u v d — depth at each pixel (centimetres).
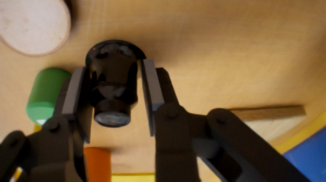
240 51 11.4
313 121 25.7
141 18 8.9
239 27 9.9
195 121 7.5
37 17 7.1
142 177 38.1
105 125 9.6
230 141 6.2
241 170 7.3
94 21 8.7
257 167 5.4
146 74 9.2
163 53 11.1
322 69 13.8
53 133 6.2
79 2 7.7
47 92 9.7
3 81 11.0
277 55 12.0
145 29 9.5
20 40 7.9
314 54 12.1
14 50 8.3
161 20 9.2
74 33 9.1
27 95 12.7
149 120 8.3
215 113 7.2
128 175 36.1
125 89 9.0
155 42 10.3
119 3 8.1
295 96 17.3
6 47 8.8
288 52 11.8
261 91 15.7
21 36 7.7
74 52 10.1
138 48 10.3
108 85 8.7
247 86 14.8
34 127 15.7
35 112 9.7
